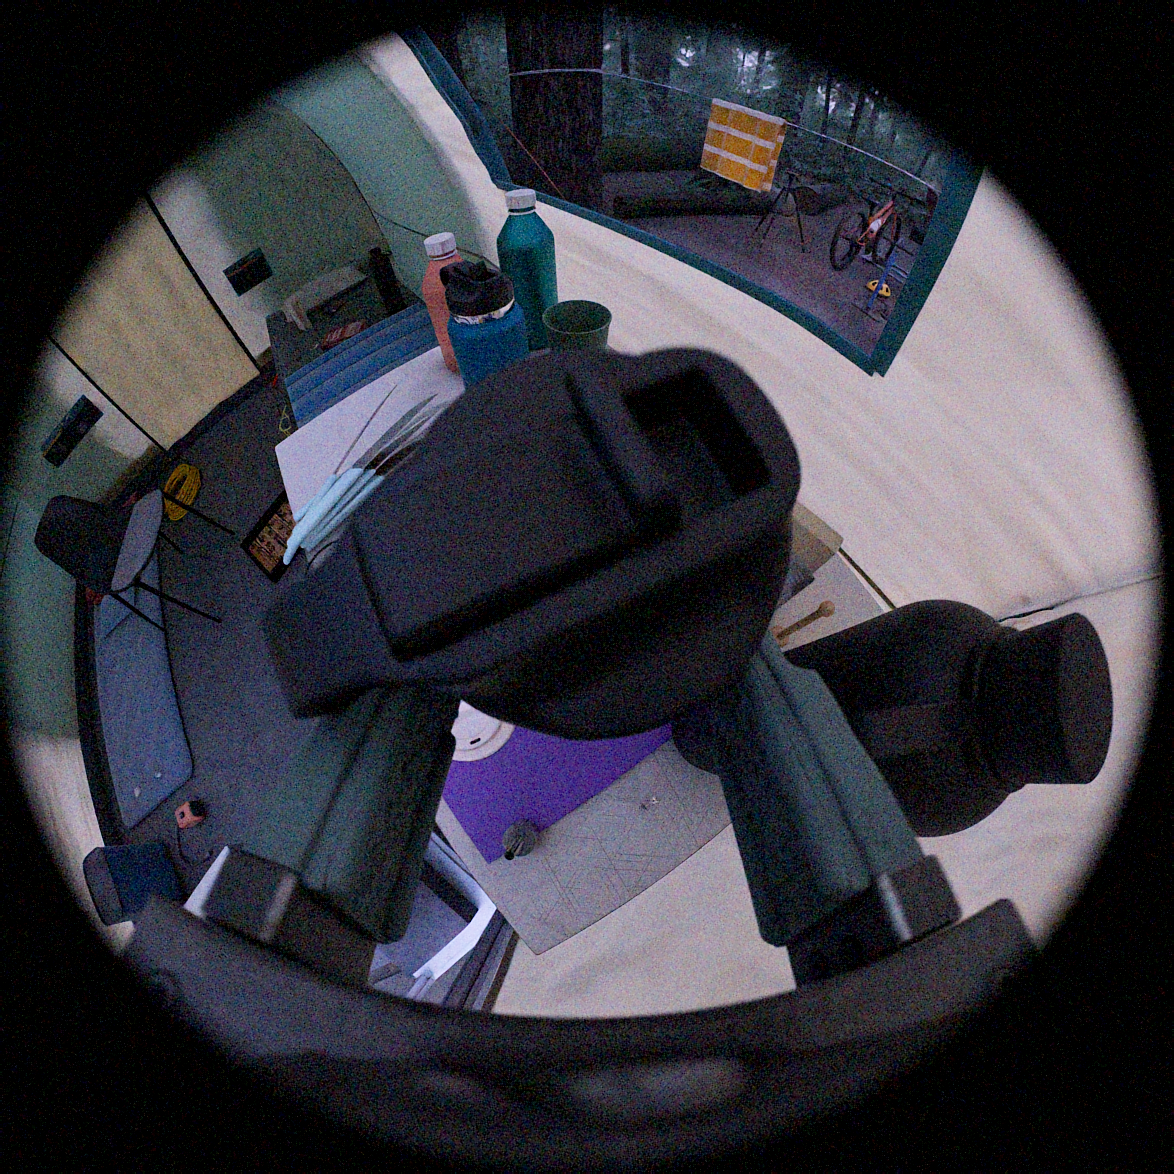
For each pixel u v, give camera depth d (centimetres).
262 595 133.7
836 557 38.5
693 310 45.6
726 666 5.0
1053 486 18.2
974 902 11.3
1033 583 25.9
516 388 5.6
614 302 59.8
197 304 116.7
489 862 29.0
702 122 18.9
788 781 5.2
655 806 30.8
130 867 69.7
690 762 30.2
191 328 123.2
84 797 82.3
